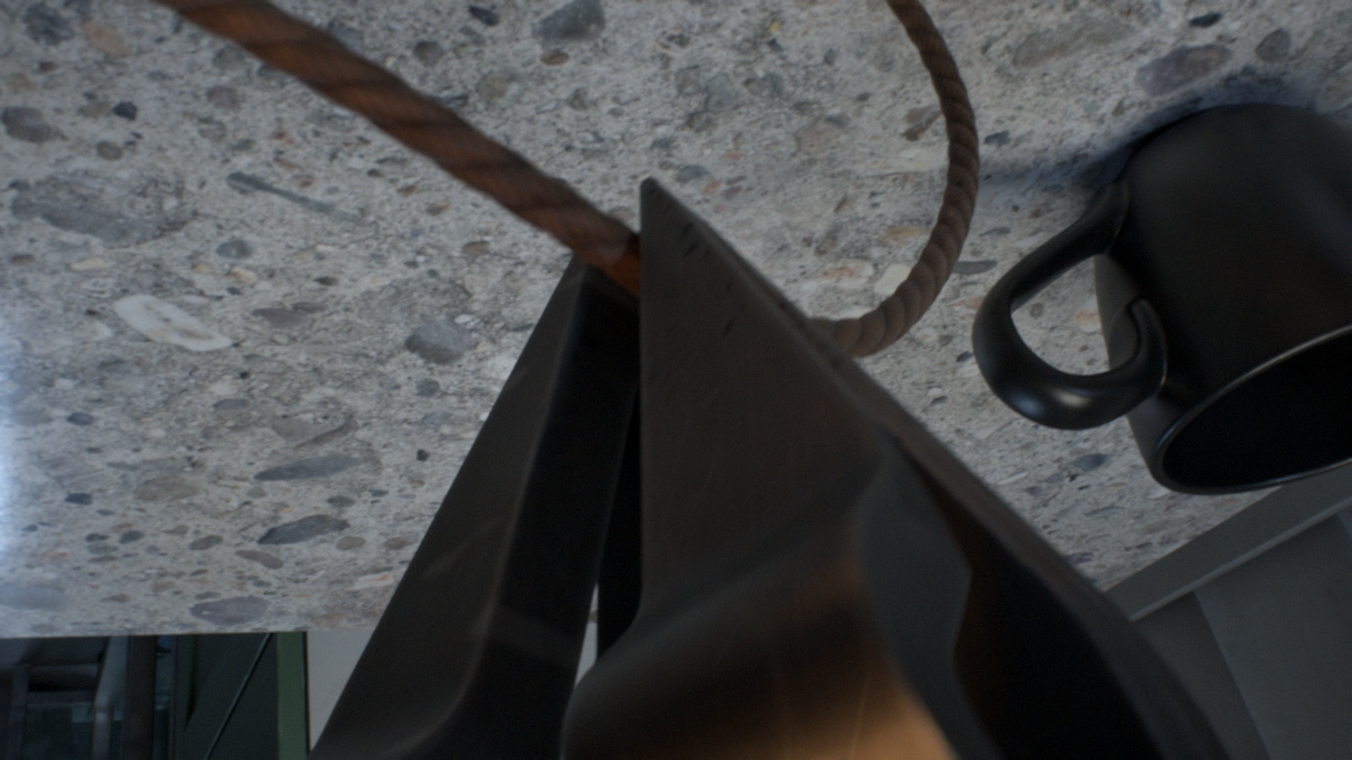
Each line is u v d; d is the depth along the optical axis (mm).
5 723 2502
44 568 414
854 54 277
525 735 83
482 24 248
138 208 274
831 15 265
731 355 83
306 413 362
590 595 95
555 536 94
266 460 381
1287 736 737
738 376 81
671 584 71
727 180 307
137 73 242
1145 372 280
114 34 233
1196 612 801
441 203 293
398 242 303
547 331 110
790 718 51
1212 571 772
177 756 1181
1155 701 81
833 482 66
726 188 310
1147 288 295
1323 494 710
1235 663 767
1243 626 772
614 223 109
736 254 111
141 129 255
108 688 2369
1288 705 740
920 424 100
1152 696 81
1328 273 262
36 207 268
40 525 388
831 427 70
